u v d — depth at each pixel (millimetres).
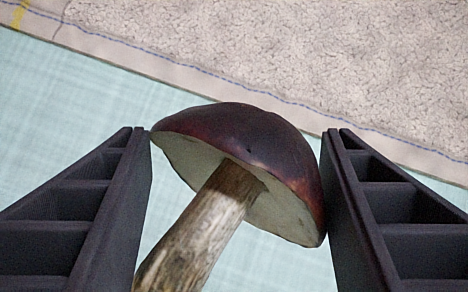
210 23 265
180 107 259
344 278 90
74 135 255
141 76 262
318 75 260
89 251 75
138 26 263
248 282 243
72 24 262
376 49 264
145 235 246
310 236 104
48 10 263
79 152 253
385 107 258
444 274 84
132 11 265
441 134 256
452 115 258
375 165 103
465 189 255
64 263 84
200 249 100
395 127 256
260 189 105
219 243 101
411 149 254
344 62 262
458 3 270
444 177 252
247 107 100
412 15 268
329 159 105
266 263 245
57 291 69
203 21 265
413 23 268
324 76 260
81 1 265
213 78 259
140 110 259
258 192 105
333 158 103
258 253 246
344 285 90
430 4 270
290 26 265
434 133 256
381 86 260
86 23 263
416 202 93
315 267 245
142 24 263
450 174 252
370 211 85
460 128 257
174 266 99
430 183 255
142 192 107
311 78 260
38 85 260
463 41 266
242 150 91
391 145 254
